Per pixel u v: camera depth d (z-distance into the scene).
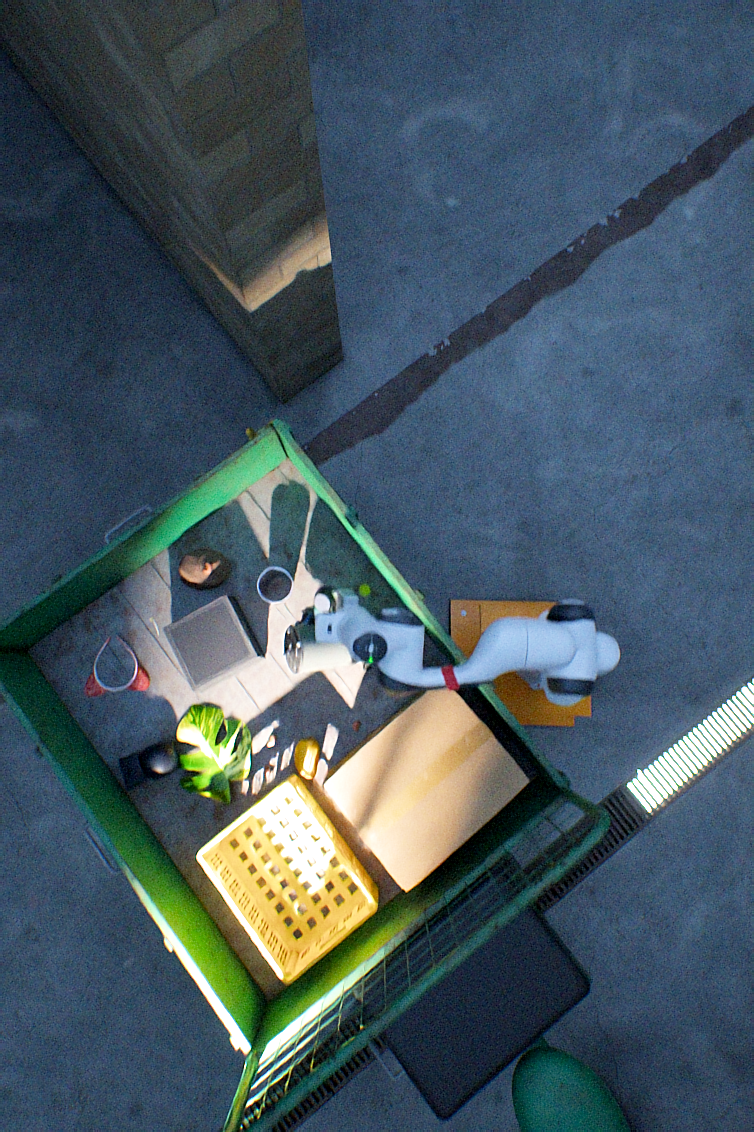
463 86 3.100
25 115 3.085
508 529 2.801
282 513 2.242
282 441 2.092
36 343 2.927
